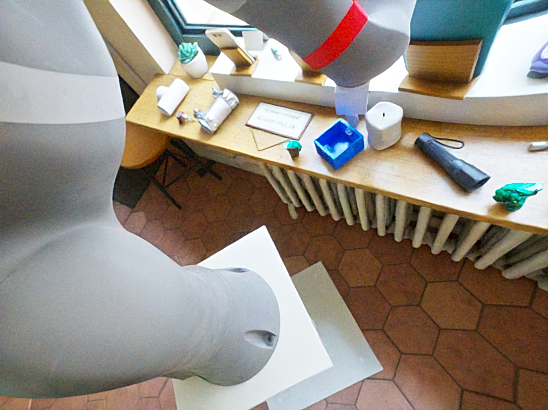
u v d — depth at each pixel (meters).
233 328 0.501
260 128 0.833
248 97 0.909
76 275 0.278
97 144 0.253
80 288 0.274
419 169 0.630
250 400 0.582
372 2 0.356
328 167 0.711
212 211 1.611
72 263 0.285
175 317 0.320
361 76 0.406
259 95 0.887
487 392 0.966
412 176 0.630
